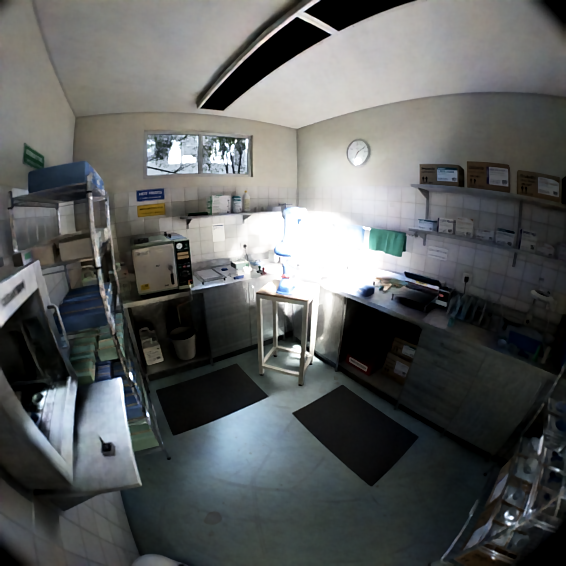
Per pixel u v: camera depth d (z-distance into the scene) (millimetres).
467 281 1483
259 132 2627
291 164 2999
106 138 1724
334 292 2081
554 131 569
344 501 938
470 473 825
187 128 2159
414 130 1626
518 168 955
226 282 2210
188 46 950
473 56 632
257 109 2182
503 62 518
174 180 2254
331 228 2778
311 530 770
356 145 2186
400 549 513
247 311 2417
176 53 1001
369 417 1605
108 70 955
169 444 1358
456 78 952
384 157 1975
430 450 1153
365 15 604
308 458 1302
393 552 509
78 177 708
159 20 642
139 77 1183
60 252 745
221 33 869
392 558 471
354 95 1699
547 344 780
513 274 1156
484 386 975
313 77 1450
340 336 2102
